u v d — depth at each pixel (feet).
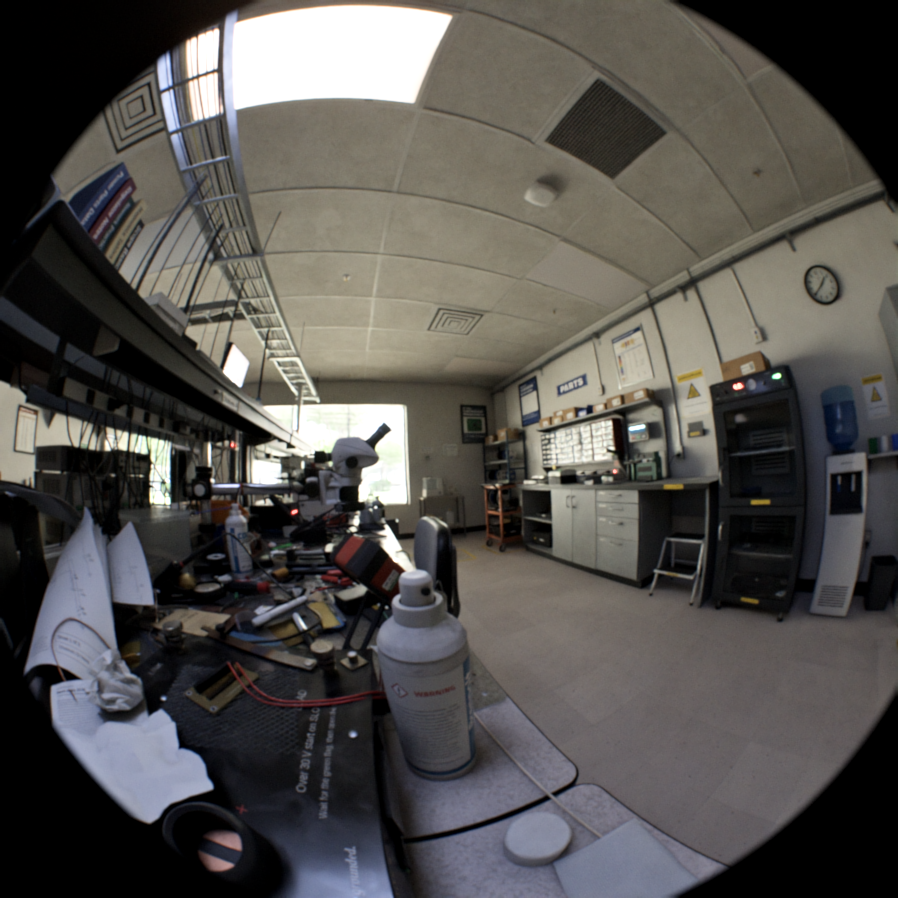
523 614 6.018
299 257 5.280
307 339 9.622
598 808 0.227
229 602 1.259
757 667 1.823
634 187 3.424
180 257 3.485
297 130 1.968
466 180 3.832
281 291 6.409
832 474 2.174
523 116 2.295
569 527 8.848
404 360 12.986
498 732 0.602
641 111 1.588
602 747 1.824
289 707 0.411
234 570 1.785
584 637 4.583
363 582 1.009
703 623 3.696
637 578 6.161
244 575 1.822
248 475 4.857
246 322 7.398
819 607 1.755
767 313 3.653
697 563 5.457
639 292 7.286
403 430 16.185
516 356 13.220
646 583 6.247
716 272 4.646
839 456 1.928
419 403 16.378
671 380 6.907
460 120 2.425
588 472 9.975
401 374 14.842
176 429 2.116
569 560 8.753
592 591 6.711
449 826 0.237
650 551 6.361
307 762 0.258
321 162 2.836
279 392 13.515
